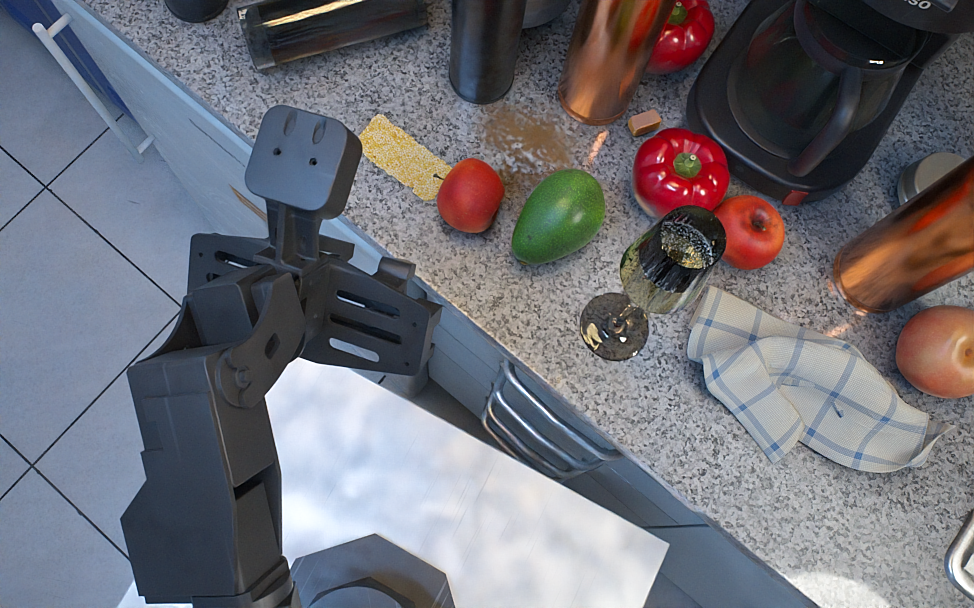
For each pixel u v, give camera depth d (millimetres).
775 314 774
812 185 768
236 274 415
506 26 703
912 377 724
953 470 739
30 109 1790
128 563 1543
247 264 487
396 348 456
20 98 1797
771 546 716
